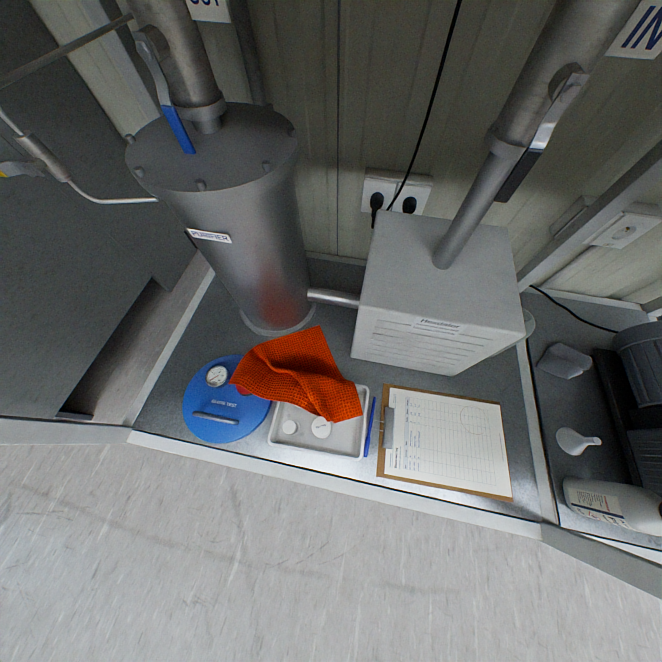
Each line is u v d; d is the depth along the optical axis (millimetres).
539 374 624
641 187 436
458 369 558
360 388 572
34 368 541
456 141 502
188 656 489
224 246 370
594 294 803
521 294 738
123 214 670
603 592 540
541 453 546
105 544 566
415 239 467
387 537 578
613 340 601
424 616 519
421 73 424
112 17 380
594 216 497
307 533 580
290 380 551
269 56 443
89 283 618
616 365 606
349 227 755
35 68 273
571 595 537
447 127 485
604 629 514
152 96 465
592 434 560
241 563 554
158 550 562
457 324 380
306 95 483
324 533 580
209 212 315
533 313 707
